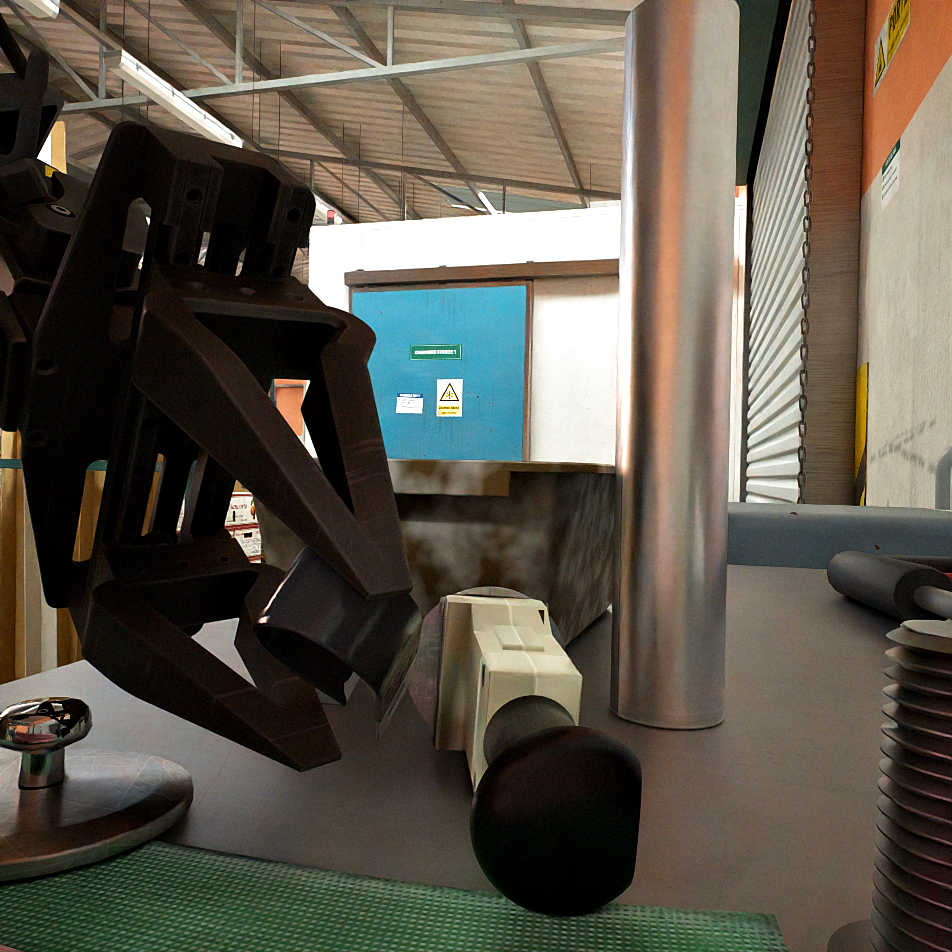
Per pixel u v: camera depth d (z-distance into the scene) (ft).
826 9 6.229
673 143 0.879
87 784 0.614
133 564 0.709
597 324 19.016
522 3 22.544
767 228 11.315
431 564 1.075
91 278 0.645
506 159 34.983
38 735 0.588
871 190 5.806
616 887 0.487
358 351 0.606
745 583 2.108
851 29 6.180
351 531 0.507
